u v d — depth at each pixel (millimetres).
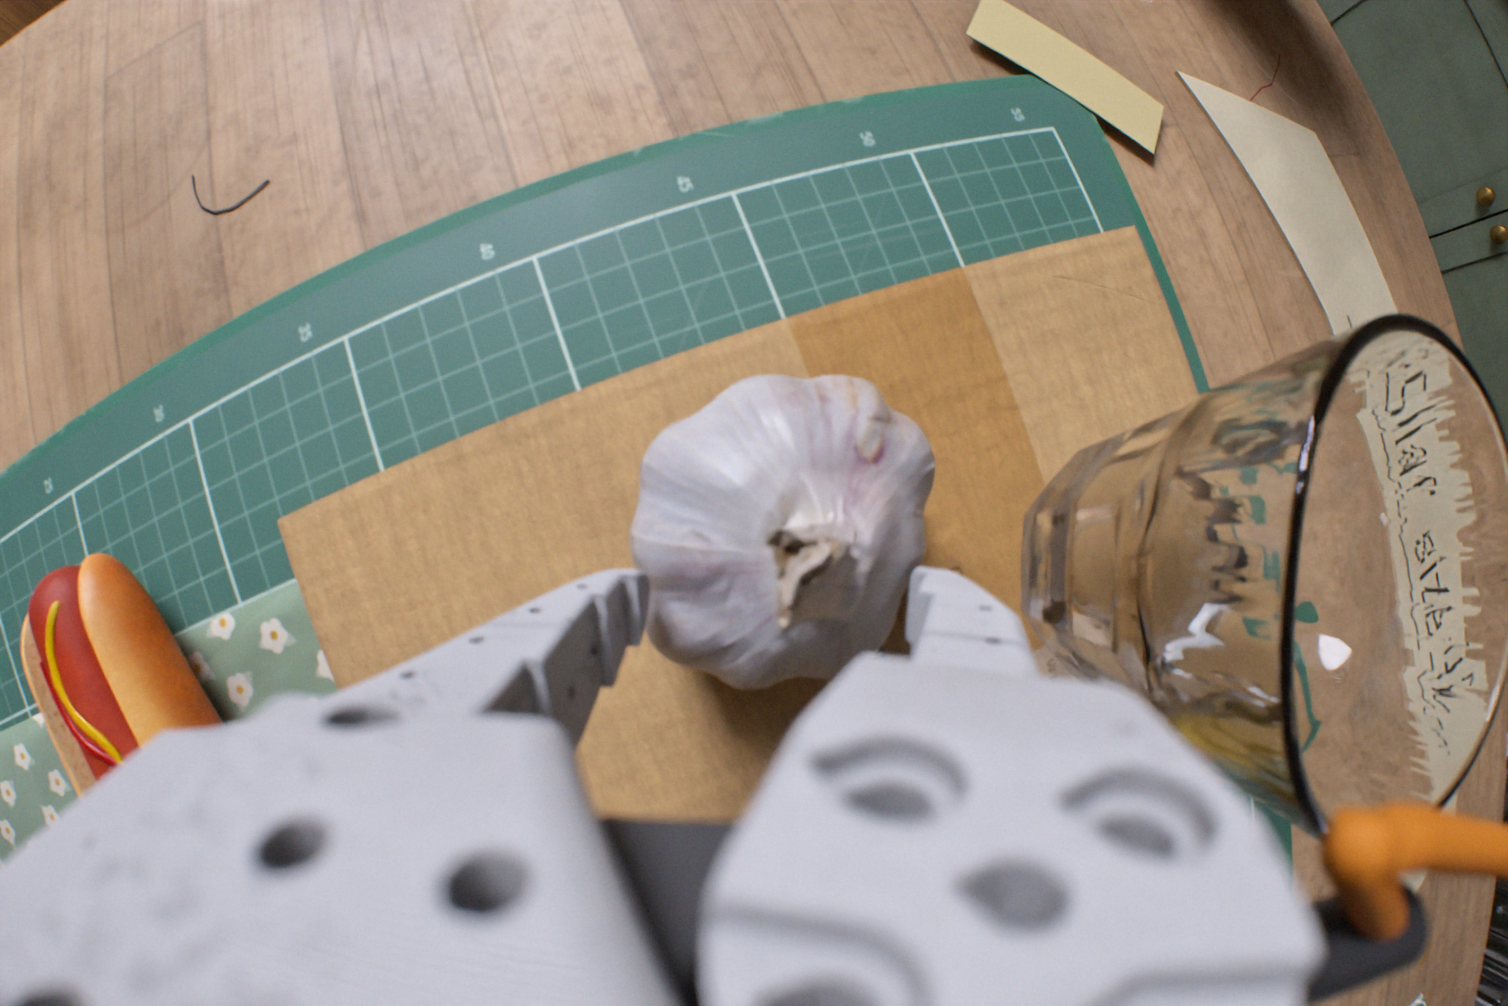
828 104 147
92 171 119
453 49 136
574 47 140
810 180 146
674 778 137
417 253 133
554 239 137
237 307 129
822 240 146
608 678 85
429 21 135
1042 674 149
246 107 127
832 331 142
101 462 119
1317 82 181
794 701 141
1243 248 170
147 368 124
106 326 122
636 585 92
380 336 132
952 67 155
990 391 147
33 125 113
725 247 143
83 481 118
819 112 146
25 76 111
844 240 147
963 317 146
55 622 91
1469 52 491
